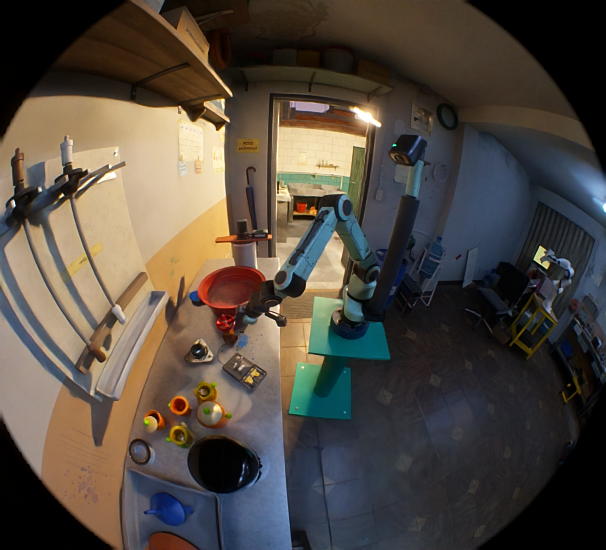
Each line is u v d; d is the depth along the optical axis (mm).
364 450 841
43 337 100
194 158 753
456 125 1073
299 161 4020
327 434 963
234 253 882
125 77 131
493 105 494
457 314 1926
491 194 1557
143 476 170
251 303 419
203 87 379
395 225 428
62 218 150
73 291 198
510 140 802
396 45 454
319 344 706
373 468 718
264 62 739
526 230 1787
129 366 296
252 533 123
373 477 661
